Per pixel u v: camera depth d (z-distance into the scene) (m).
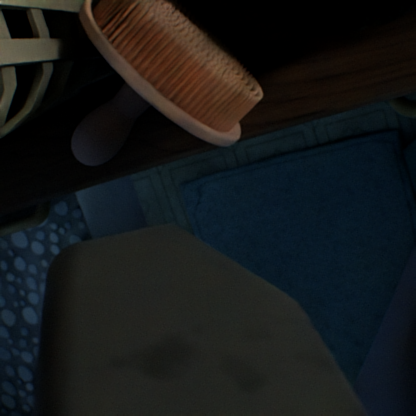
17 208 0.339
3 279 1.345
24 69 0.308
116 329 0.054
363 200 1.081
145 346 0.052
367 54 0.270
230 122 0.241
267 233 1.143
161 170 1.172
